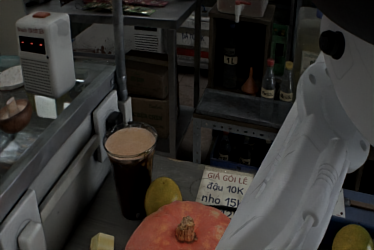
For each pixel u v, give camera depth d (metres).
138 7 1.635
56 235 0.598
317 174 0.187
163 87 1.859
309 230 0.189
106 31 3.103
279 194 0.188
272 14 1.739
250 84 1.884
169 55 1.634
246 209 0.225
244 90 1.895
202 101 1.803
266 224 0.190
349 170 0.229
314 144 0.207
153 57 1.963
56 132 0.556
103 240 0.540
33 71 0.601
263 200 0.197
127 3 1.720
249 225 0.198
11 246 0.459
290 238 0.173
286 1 3.170
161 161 0.796
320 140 0.209
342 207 0.613
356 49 0.168
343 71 0.178
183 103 2.790
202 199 0.711
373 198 0.633
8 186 0.459
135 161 0.593
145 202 0.624
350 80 0.175
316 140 0.208
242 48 2.012
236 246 0.208
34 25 0.559
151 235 0.488
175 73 1.678
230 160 2.023
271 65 1.589
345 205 0.615
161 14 1.596
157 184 0.615
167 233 0.489
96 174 0.717
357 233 0.549
